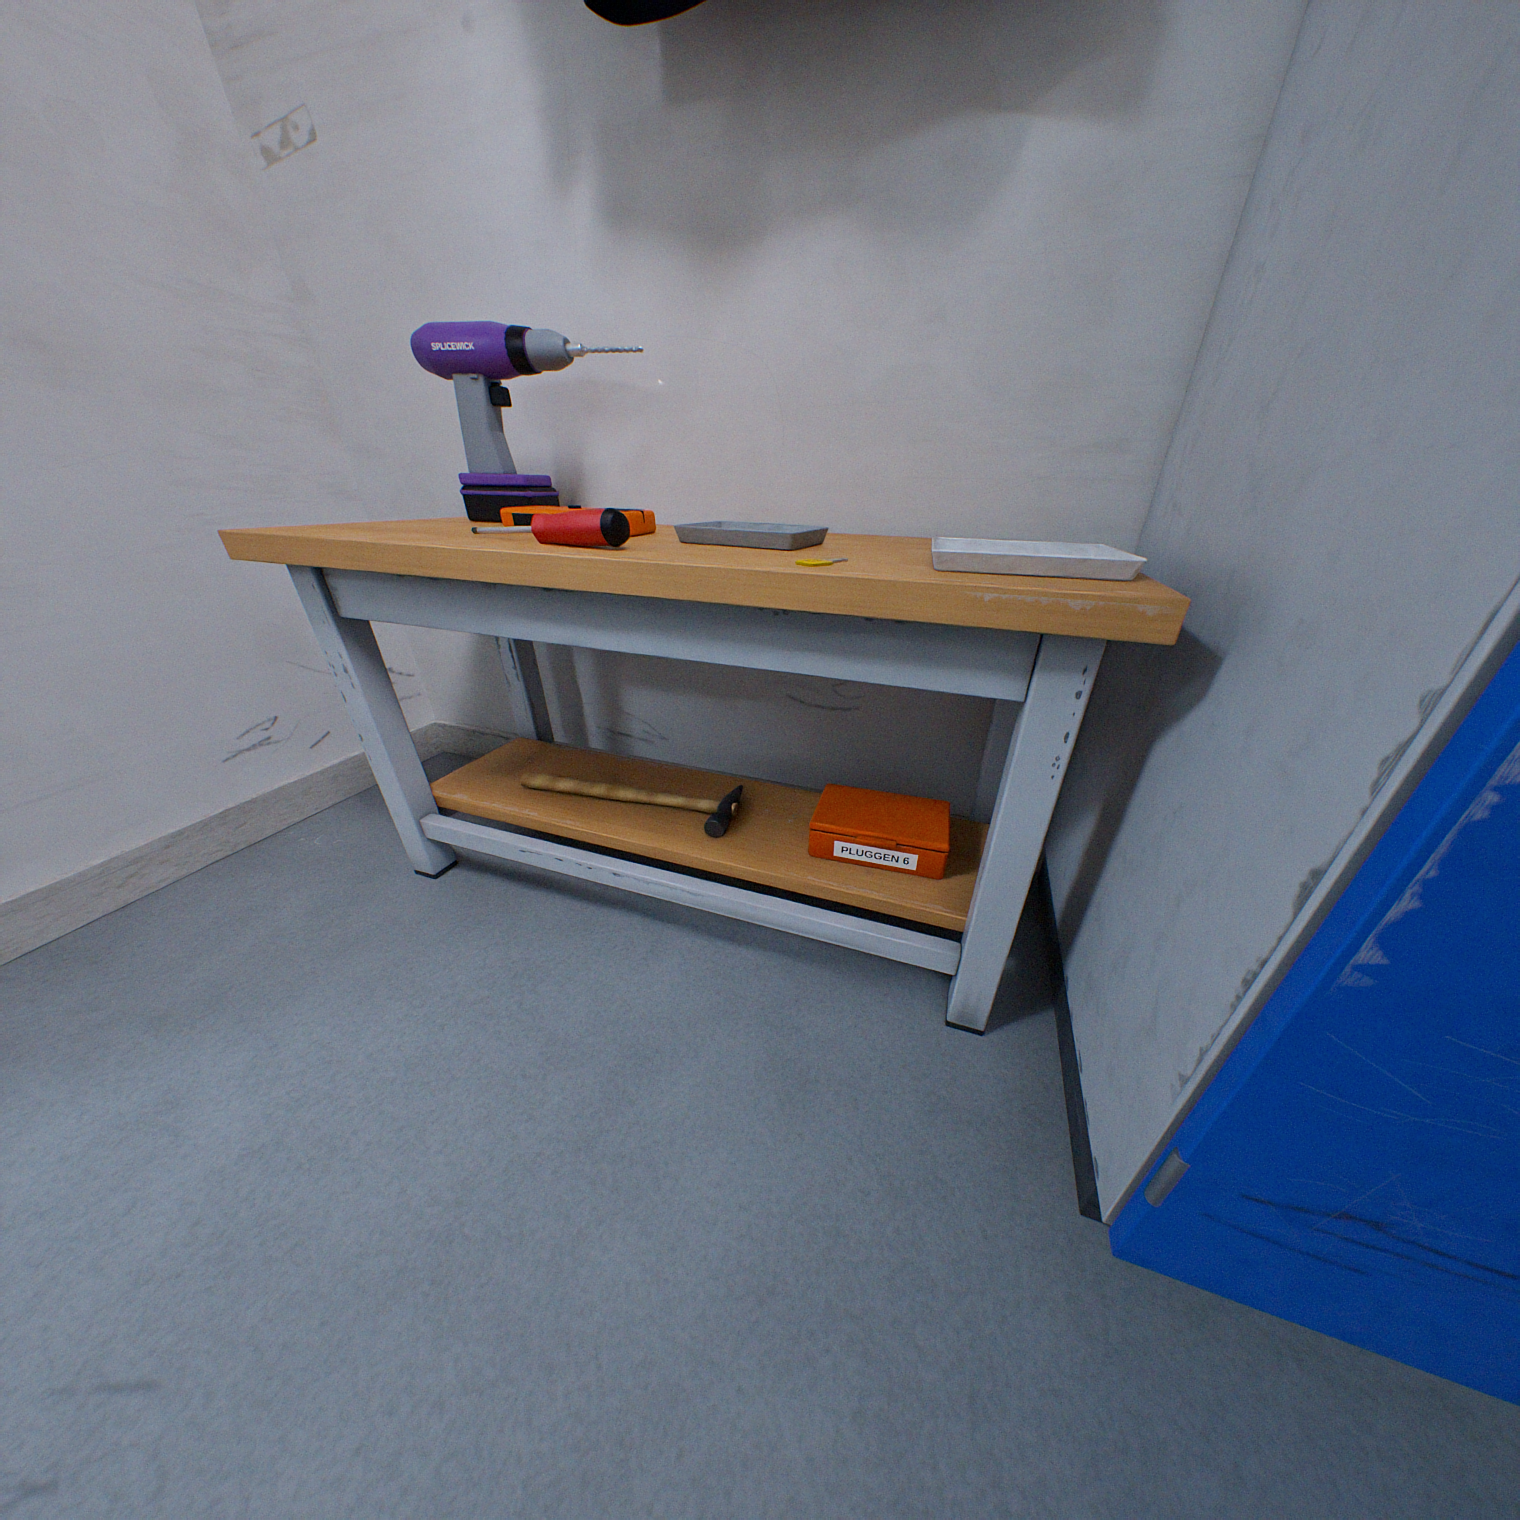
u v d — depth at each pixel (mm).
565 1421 327
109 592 651
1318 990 223
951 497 627
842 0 477
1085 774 617
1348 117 310
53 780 635
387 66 606
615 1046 544
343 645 596
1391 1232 271
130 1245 397
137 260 629
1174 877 357
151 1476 306
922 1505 303
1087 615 326
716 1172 447
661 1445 320
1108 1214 367
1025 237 509
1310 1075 243
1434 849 186
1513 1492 312
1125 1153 356
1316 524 273
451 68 588
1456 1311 281
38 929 636
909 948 548
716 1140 469
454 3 562
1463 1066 219
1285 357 333
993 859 459
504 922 692
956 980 540
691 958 647
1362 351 261
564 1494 304
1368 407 249
